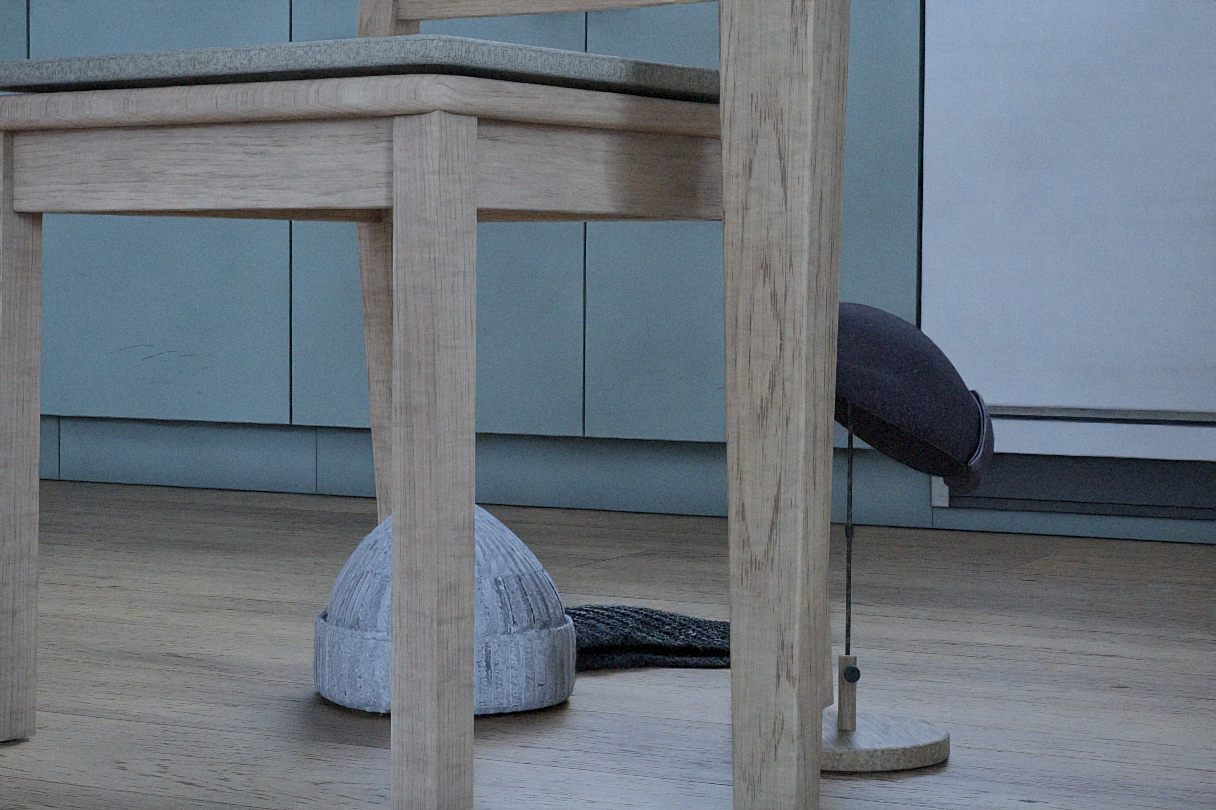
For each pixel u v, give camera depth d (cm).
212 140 153.2
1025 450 295.9
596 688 189.6
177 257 348.4
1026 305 293.8
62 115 157.9
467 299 144.1
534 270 323.1
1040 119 292.0
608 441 326.7
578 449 328.7
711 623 209.3
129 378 353.1
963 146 296.4
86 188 159.9
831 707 182.0
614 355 318.4
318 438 346.9
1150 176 286.5
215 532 298.5
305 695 185.6
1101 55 288.5
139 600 237.6
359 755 162.9
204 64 151.3
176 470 358.1
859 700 185.1
